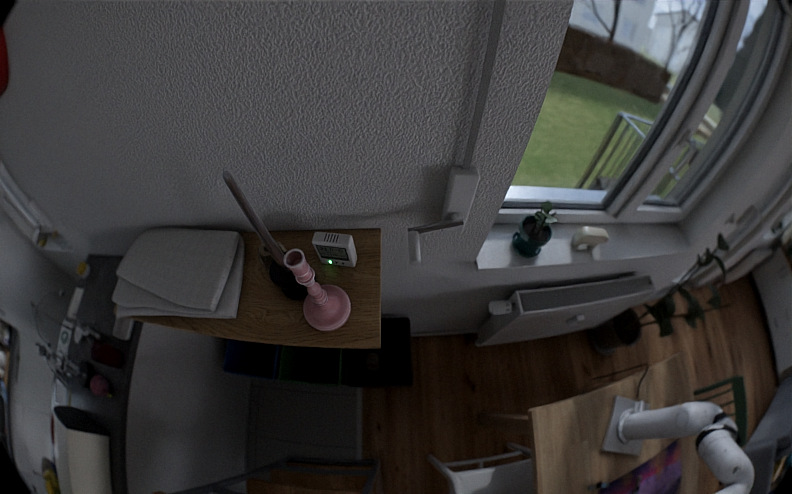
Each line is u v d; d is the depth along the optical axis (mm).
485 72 306
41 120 176
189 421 681
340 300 483
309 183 485
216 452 767
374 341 459
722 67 244
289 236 592
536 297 907
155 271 462
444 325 1339
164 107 301
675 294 1533
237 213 544
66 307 870
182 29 211
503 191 520
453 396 1256
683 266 1013
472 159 451
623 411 546
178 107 310
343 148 424
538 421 588
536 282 931
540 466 504
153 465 402
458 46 287
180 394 684
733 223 606
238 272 506
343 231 602
